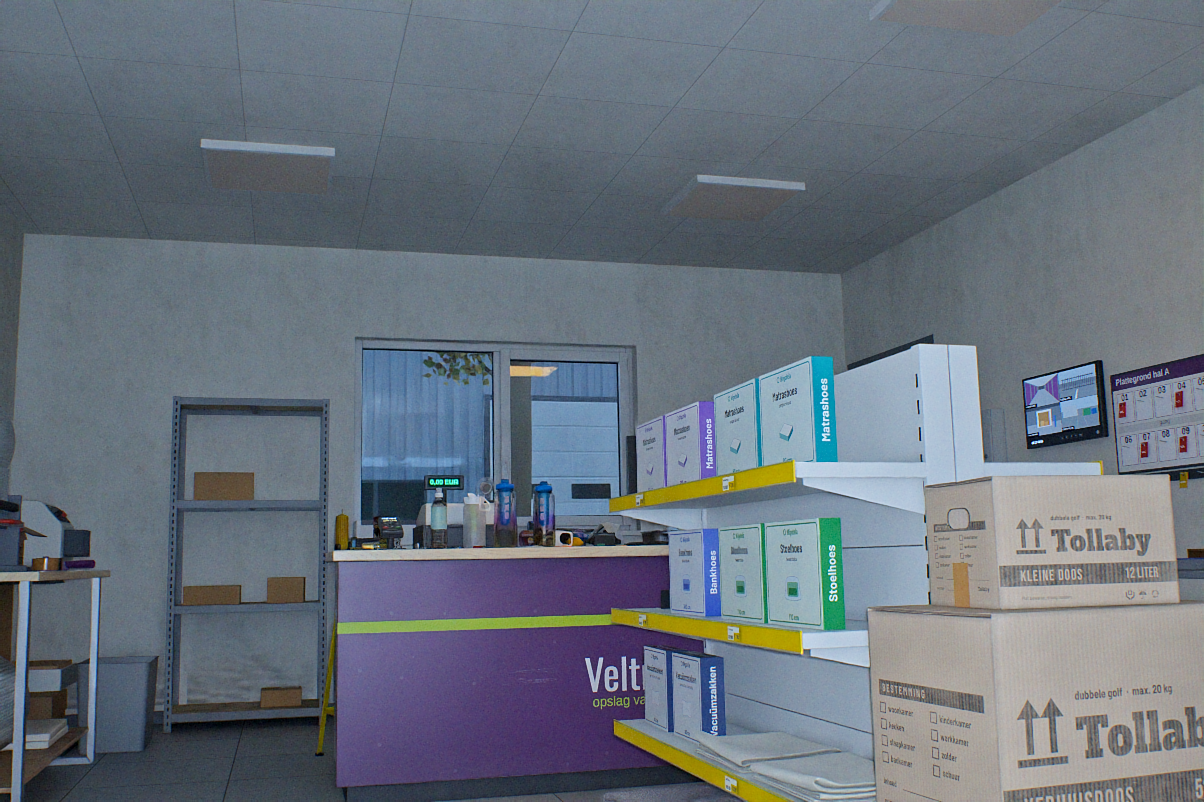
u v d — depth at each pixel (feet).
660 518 10.386
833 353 25.633
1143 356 16.639
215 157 17.372
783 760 7.360
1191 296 15.749
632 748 14.223
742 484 7.313
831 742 7.980
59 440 21.133
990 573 5.607
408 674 13.639
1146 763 5.360
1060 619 5.322
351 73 14.828
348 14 13.225
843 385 7.920
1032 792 5.141
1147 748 5.374
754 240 23.069
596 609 14.357
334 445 22.453
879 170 18.994
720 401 8.317
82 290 21.620
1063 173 18.461
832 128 17.086
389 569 13.758
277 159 17.526
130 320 21.775
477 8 13.157
